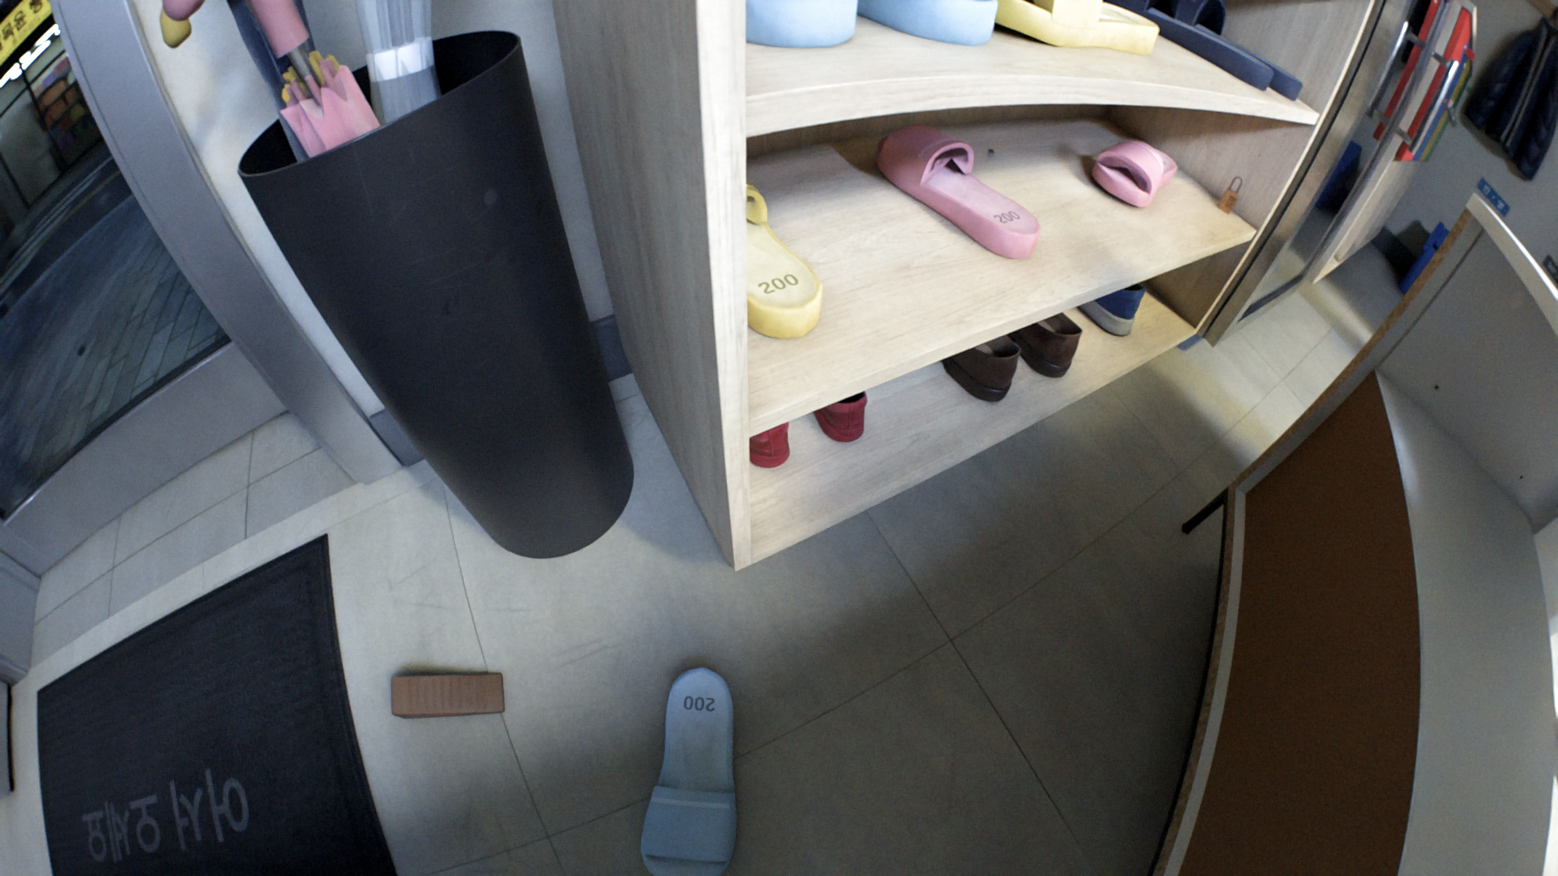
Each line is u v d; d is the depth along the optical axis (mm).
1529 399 192
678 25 166
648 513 633
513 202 303
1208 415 739
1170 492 660
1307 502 389
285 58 211
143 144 213
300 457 661
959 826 453
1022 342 675
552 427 447
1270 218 571
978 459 682
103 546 539
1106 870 413
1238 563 472
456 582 576
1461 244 195
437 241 272
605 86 290
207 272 332
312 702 476
